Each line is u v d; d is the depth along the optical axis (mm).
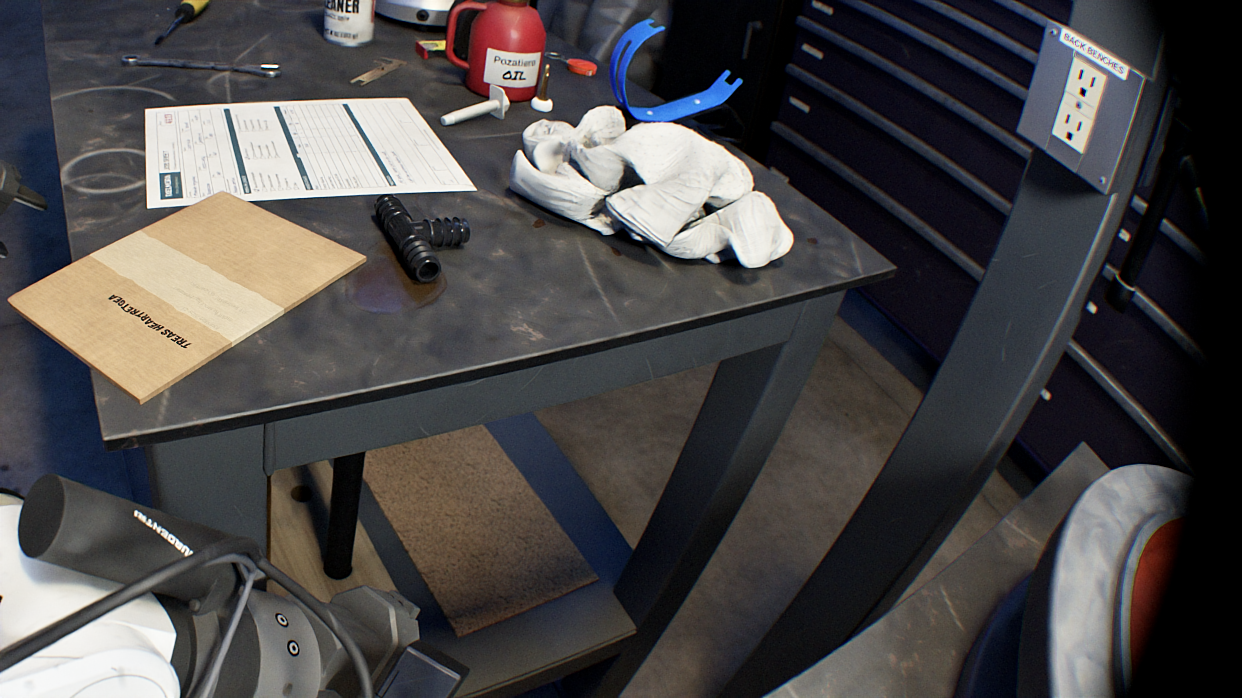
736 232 580
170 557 315
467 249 613
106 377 481
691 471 842
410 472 1201
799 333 675
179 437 458
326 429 535
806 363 713
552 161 698
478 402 568
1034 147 468
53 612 281
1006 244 517
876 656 311
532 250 616
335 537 916
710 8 2182
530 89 870
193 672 317
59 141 759
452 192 689
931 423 626
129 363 489
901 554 667
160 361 491
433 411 558
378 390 485
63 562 289
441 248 613
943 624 319
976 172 1411
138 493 1158
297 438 532
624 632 963
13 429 1641
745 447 763
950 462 602
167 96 855
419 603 1014
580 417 1714
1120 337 1046
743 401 748
